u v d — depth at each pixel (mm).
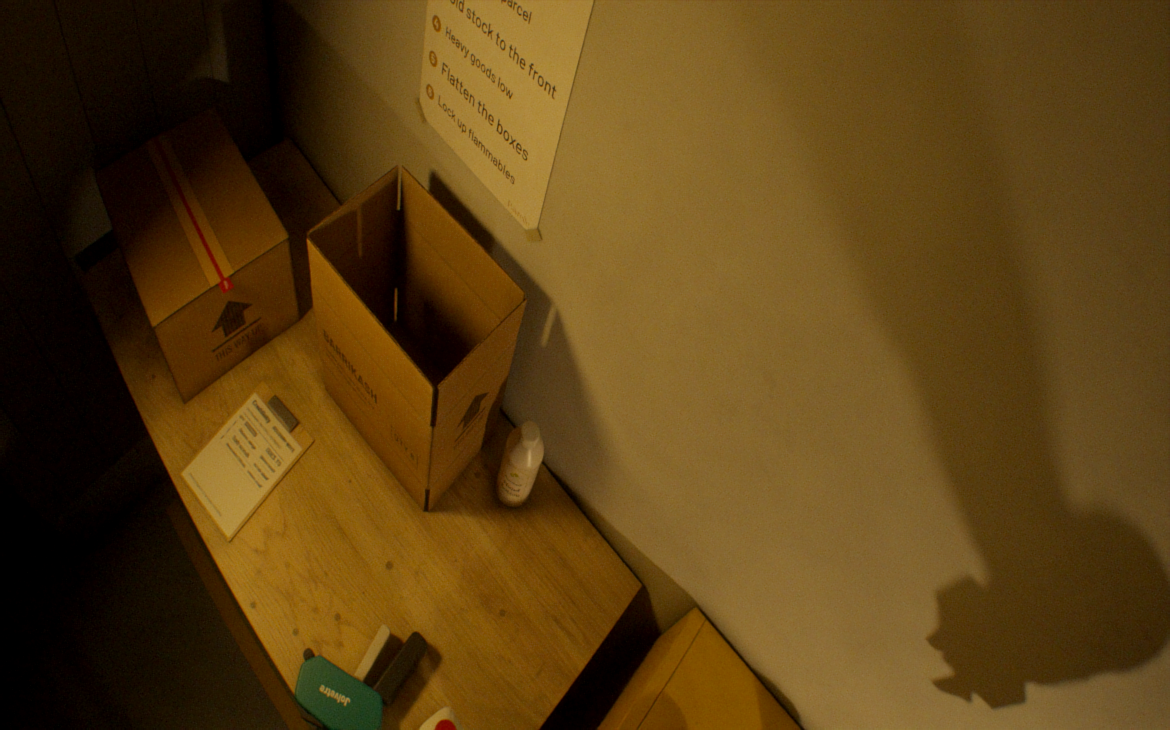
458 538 1116
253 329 1112
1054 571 557
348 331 937
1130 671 520
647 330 864
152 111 1120
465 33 842
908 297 569
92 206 1105
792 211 624
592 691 1607
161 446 1011
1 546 1506
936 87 463
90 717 1416
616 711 1058
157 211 989
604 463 1093
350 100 1156
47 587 1518
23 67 817
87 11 873
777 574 897
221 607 1698
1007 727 687
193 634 1634
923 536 674
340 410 1158
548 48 752
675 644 1034
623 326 896
